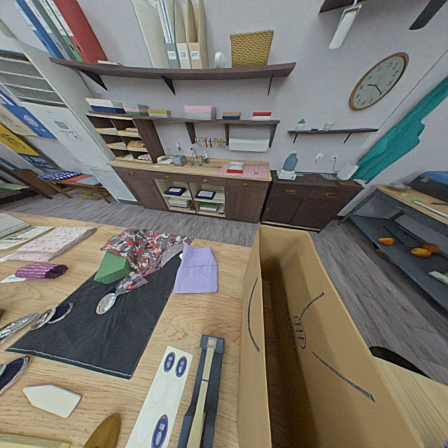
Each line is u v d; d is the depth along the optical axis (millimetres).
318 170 1595
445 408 363
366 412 145
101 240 666
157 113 1359
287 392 296
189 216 2114
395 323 1102
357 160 1455
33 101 1481
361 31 960
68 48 1182
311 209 1550
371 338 1024
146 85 1355
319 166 1560
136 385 330
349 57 1025
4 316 449
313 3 923
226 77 1124
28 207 2269
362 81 1063
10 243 645
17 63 1310
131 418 303
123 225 1936
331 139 1359
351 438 161
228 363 348
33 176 2384
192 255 555
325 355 195
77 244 649
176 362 350
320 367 203
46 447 294
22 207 2267
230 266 551
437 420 351
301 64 1070
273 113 1292
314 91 1151
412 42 973
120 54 1257
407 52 996
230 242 1685
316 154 1476
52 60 1220
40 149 2291
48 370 359
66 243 622
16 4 1080
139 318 418
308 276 245
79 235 659
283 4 938
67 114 1407
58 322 424
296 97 1191
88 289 489
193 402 303
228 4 974
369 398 141
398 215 1683
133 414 306
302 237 282
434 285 1129
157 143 1675
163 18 933
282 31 995
